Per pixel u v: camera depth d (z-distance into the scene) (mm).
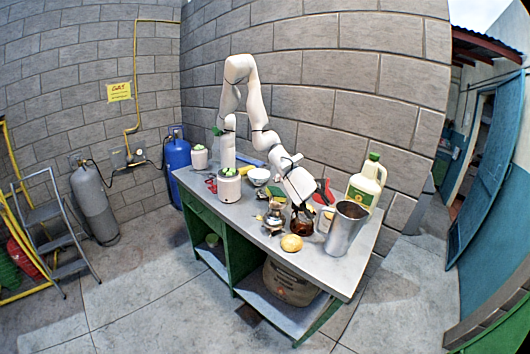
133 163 1703
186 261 1439
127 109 1482
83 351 469
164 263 1384
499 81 566
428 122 496
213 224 903
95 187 1216
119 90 1347
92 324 689
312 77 817
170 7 1307
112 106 1356
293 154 1062
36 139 843
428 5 286
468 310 485
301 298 856
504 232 448
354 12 532
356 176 674
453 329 442
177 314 979
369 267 865
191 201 1025
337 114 794
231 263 959
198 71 1484
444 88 398
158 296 1082
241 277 1144
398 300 957
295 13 723
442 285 907
